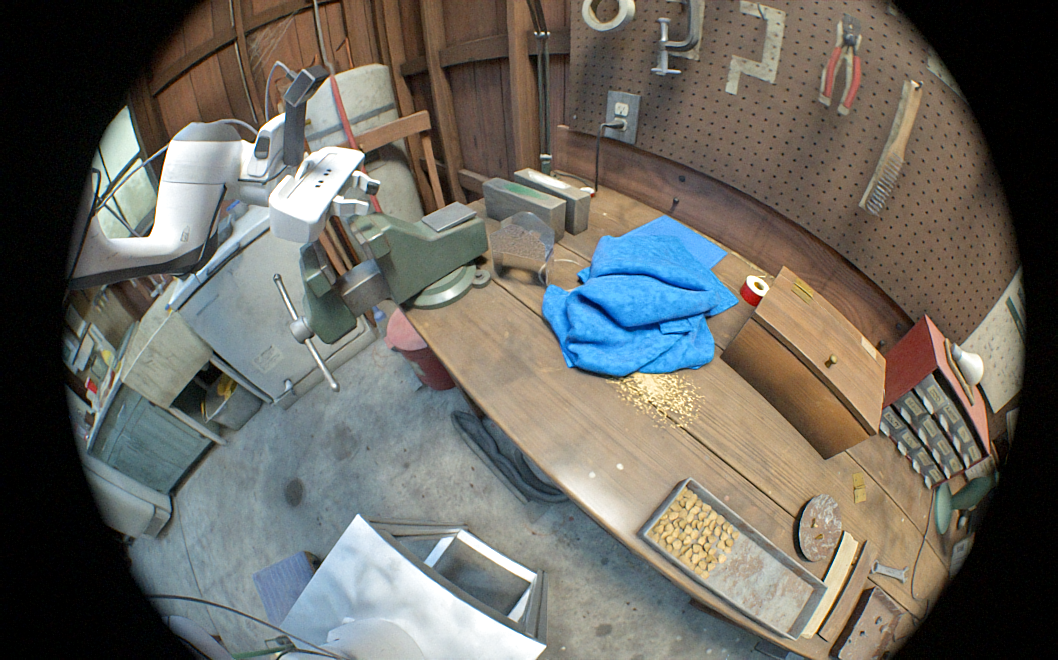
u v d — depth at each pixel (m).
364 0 0.659
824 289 0.424
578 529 0.942
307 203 0.234
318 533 0.834
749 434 0.319
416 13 0.764
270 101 0.745
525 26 0.556
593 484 0.299
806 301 0.319
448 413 1.254
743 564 0.211
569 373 0.390
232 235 0.684
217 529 0.644
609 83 0.501
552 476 0.307
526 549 0.895
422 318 0.455
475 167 1.320
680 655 0.532
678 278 0.409
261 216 0.730
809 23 0.129
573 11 0.396
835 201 0.310
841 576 0.144
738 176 0.446
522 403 0.364
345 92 0.730
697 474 0.295
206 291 0.618
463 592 0.339
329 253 1.107
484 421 1.233
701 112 0.413
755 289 0.449
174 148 0.075
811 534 0.209
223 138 0.128
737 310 0.457
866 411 0.205
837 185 0.291
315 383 1.306
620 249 0.457
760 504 0.257
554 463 0.316
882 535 0.154
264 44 0.463
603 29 0.363
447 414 1.251
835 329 0.288
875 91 0.122
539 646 0.253
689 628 0.613
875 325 0.342
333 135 0.841
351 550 0.331
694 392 0.365
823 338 0.279
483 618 0.284
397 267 0.389
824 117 0.236
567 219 0.569
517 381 0.384
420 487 1.037
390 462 1.095
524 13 0.516
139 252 0.068
